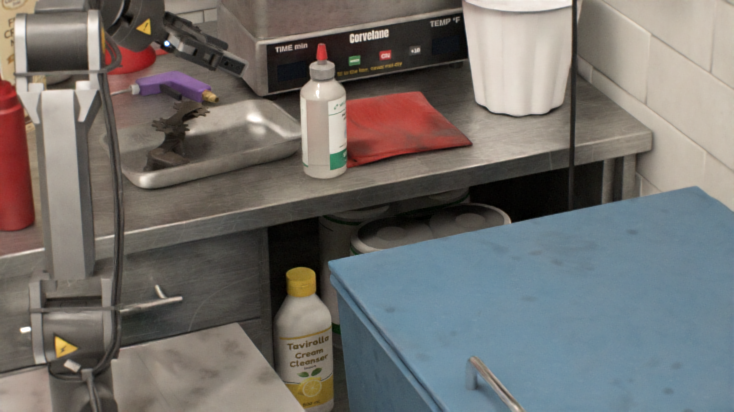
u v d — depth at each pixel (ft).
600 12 8.384
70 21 5.986
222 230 7.466
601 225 7.270
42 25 5.974
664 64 7.921
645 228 7.241
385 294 6.819
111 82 8.643
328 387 8.374
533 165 7.903
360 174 7.729
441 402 6.176
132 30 7.049
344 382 8.673
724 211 7.356
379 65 8.513
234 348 6.817
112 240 7.299
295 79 8.381
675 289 6.812
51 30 5.967
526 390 6.227
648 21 7.985
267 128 8.144
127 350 6.819
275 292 9.439
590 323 6.608
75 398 6.104
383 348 6.564
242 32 8.394
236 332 6.919
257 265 7.751
